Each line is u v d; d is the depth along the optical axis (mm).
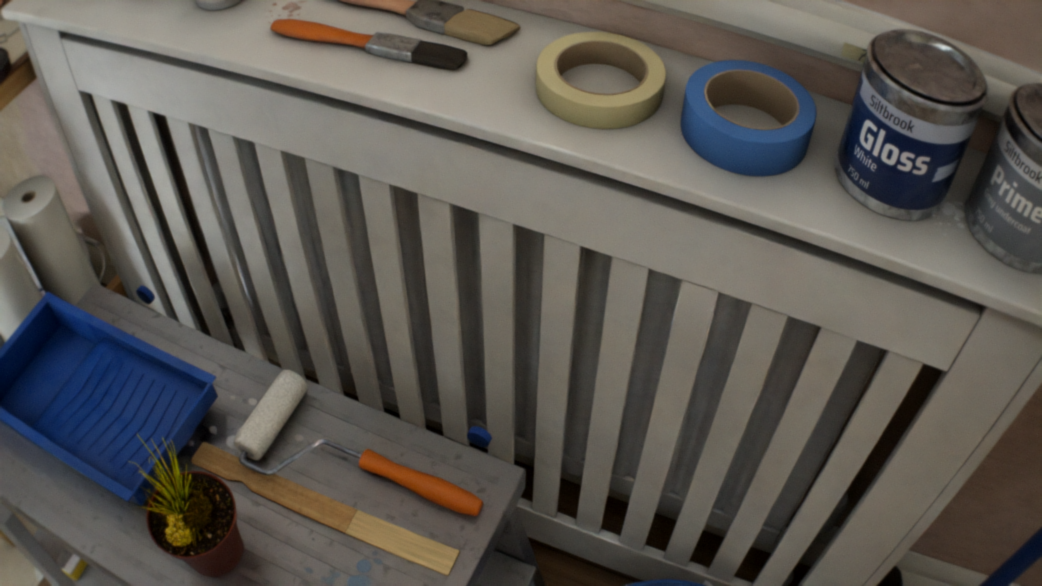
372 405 1197
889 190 645
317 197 910
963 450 767
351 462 888
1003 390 691
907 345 707
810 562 1325
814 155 708
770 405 983
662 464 1002
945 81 600
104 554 805
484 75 767
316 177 886
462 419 1118
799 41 716
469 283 1058
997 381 688
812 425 841
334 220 926
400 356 1070
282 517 845
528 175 757
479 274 1029
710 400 1024
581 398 1125
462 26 797
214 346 978
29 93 1339
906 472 826
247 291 1296
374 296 1157
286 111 826
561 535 1242
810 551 1301
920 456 800
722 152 681
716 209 680
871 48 616
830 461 870
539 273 982
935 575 1218
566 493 1425
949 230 657
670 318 953
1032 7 607
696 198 680
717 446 932
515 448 1289
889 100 598
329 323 1267
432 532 840
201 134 1060
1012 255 626
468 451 900
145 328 991
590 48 767
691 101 691
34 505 833
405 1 826
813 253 688
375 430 913
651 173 688
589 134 717
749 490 969
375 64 778
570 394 1138
